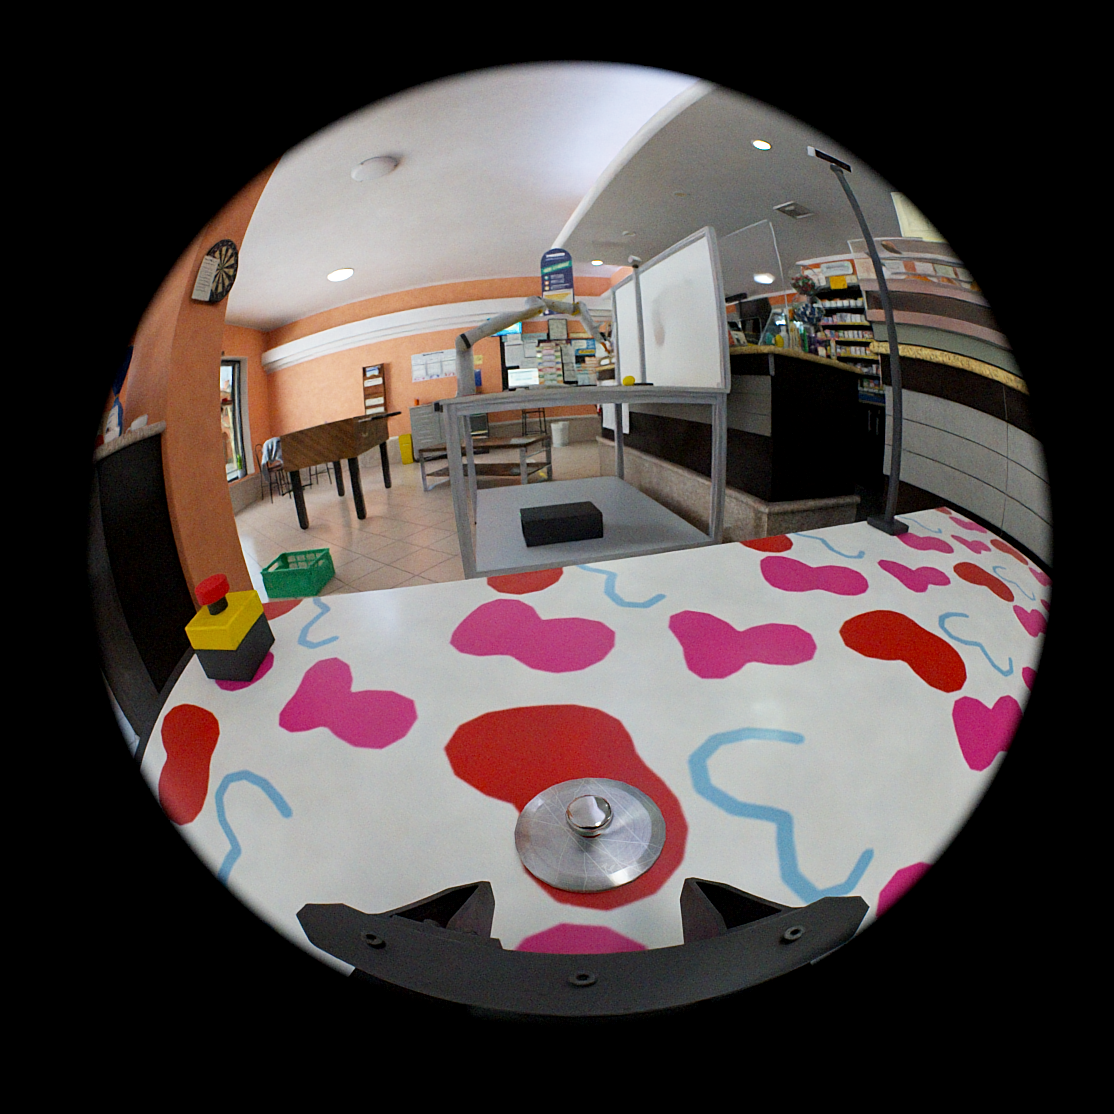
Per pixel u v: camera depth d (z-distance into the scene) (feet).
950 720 0.452
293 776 0.522
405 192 6.859
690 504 7.479
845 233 5.407
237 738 0.563
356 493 10.262
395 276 14.722
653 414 8.583
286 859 0.326
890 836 0.295
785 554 1.368
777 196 4.948
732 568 1.296
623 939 0.292
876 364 8.539
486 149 5.407
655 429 8.714
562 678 0.851
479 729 0.709
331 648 0.950
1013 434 1.040
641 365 4.666
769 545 1.457
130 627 1.484
